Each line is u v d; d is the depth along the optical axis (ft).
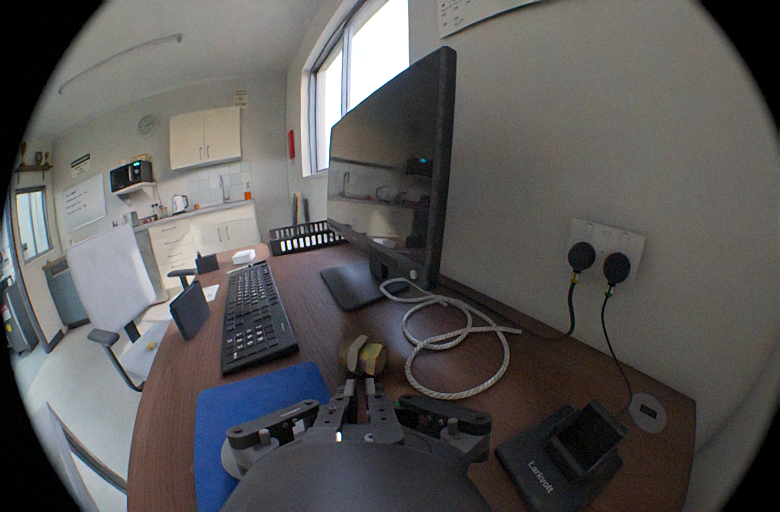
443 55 0.661
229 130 5.920
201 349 0.978
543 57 0.782
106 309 1.376
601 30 0.434
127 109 3.179
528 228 1.247
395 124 1.017
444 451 0.225
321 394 0.822
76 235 2.953
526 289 1.346
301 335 1.200
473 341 1.156
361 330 1.264
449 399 0.821
